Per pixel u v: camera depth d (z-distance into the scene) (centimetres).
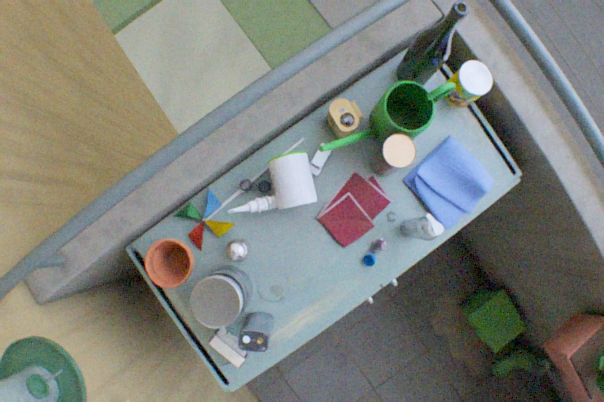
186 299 86.6
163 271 82.6
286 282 86.8
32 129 127.5
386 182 87.6
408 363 167.0
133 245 87.0
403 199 87.4
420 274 168.4
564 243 94.2
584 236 84.1
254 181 87.5
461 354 167.1
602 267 83.3
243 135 81.9
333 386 166.6
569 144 81.9
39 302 80.6
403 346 167.3
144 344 113.2
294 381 166.7
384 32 82.7
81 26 314.9
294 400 166.4
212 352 86.2
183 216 85.8
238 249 78.3
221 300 73.1
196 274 86.8
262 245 87.0
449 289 168.2
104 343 95.4
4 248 80.6
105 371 88.3
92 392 79.1
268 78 68.5
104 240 81.1
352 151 87.8
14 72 137.0
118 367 94.1
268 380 166.7
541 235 103.3
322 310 86.5
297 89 82.2
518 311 154.5
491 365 166.2
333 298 86.6
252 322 77.1
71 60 225.5
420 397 166.4
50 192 115.9
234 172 87.6
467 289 168.2
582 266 91.7
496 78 82.4
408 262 86.9
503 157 87.8
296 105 82.1
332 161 87.7
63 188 125.7
